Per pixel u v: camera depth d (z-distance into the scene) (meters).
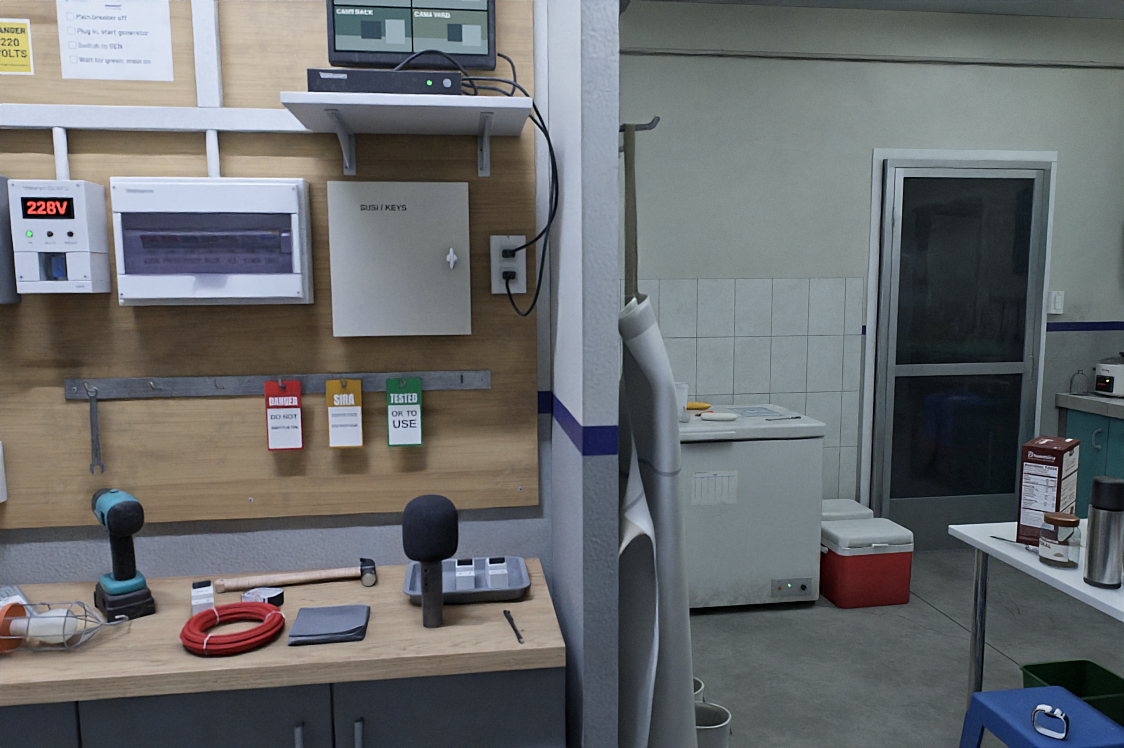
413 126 1.504
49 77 1.485
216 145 1.516
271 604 1.412
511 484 1.692
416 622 1.402
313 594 1.533
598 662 1.321
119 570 1.416
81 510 1.583
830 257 4.068
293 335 1.597
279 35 1.529
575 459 1.357
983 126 4.095
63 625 1.277
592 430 1.273
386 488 1.658
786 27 3.902
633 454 1.337
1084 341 4.313
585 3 1.194
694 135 3.904
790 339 4.092
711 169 3.935
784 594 3.522
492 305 1.643
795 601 3.607
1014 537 2.269
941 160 4.036
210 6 1.480
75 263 1.450
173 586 1.579
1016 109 4.108
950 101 4.057
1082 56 4.120
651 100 3.857
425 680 1.305
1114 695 2.238
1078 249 4.246
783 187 3.994
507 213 1.625
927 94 4.036
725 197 3.961
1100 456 4.066
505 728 1.333
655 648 1.350
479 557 1.647
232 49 1.521
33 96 1.485
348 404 1.603
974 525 2.384
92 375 1.556
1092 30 4.111
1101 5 3.918
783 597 3.526
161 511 1.604
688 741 1.441
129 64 1.500
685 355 4.029
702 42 3.857
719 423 3.470
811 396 4.143
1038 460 2.164
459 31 1.511
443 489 1.674
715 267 3.996
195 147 1.532
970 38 4.030
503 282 1.604
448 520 1.343
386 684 1.297
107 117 1.479
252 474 1.619
